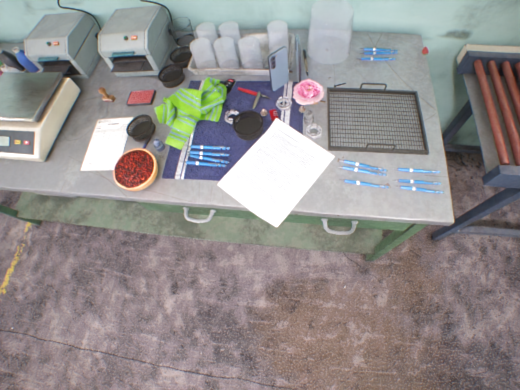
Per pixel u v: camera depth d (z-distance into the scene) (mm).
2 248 1696
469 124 1441
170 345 1393
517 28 925
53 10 1068
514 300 1313
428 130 832
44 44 945
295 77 956
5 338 1472
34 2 1042
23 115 869
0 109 894
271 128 873
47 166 917
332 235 1355
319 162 821
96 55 1079
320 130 850
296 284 1460
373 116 867
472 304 1329
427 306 1351
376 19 981
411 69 931
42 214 1552
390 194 765
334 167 812
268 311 1421
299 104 904
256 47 1028
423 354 1269
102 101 1007
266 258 1527
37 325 1485
